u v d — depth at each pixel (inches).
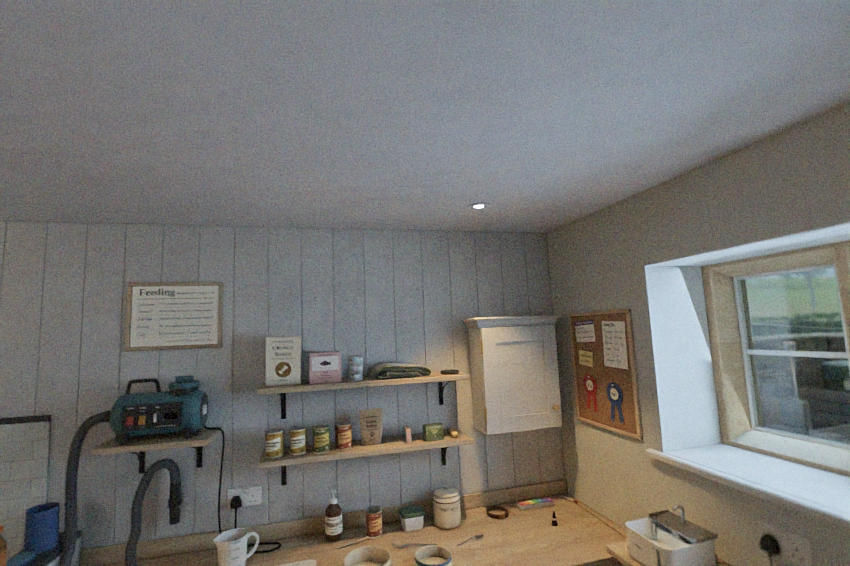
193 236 75.39
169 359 71.87
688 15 28.13
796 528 45.05
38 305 67.89
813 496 44.80
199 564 64.68
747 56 32.79
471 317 87.16
